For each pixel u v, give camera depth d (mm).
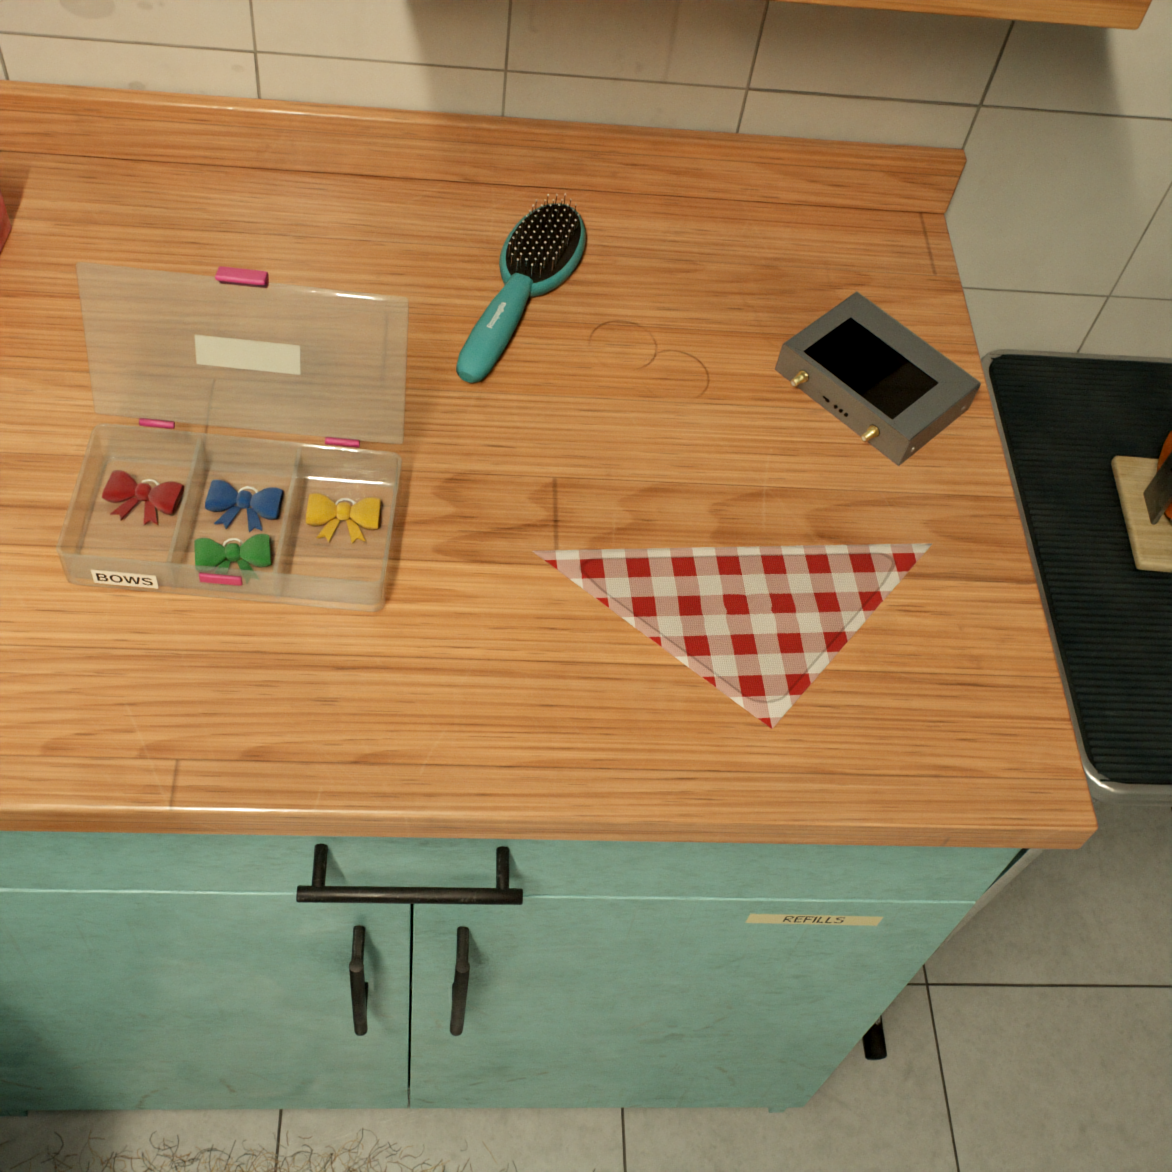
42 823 883
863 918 1148
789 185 1239
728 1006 1318
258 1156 1618
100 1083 1451
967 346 1181
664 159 1211
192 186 1186
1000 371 1371
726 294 1185
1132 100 1201
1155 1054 1803
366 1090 1504
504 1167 1641
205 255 1143
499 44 1137
